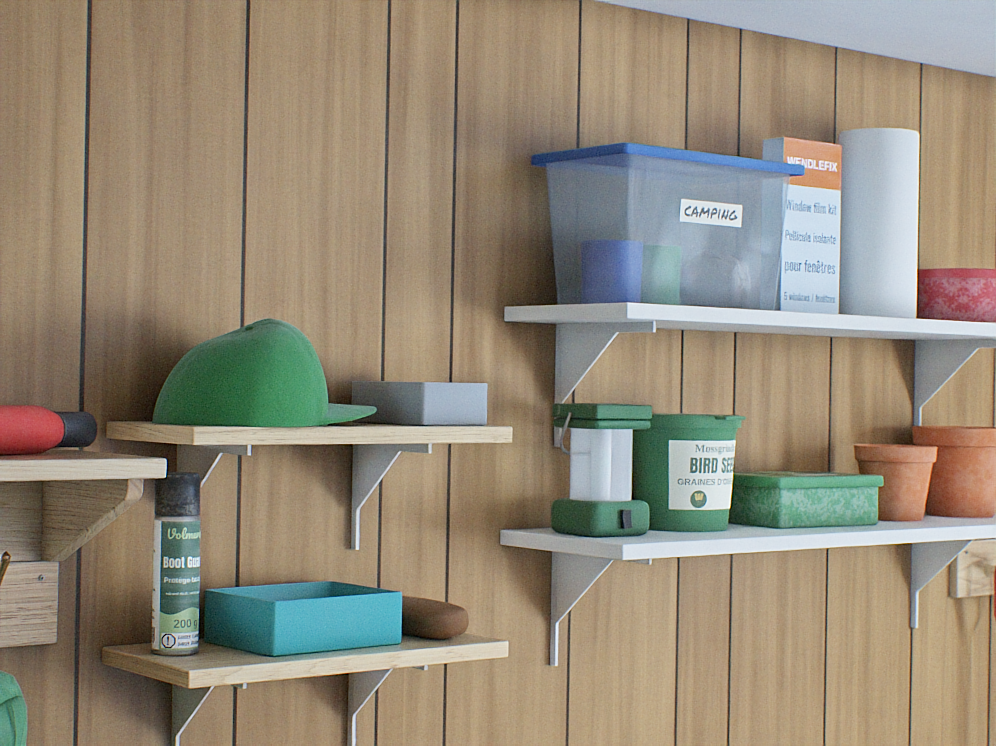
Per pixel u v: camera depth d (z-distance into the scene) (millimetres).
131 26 2059
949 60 2887
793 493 2505
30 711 1991
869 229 2666
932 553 2873
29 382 1987
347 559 2244
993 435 2762
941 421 2947
